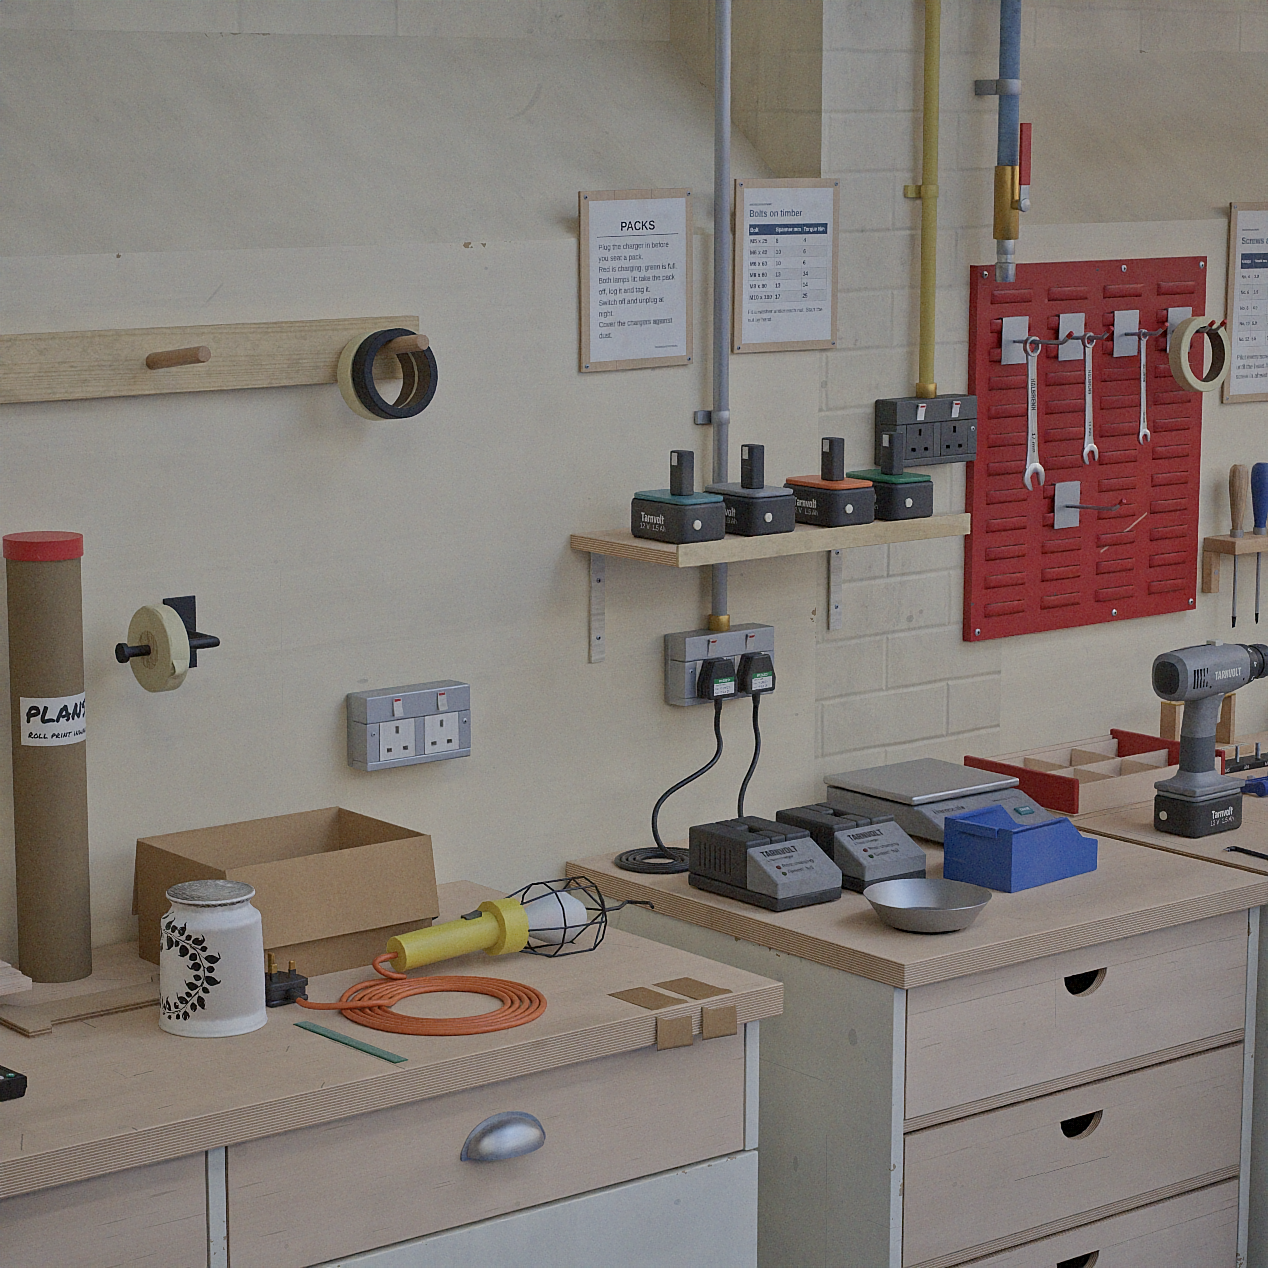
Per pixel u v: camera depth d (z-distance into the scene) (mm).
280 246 3463
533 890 3804
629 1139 3222
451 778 3704
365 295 3539
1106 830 3989
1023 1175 3560
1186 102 4648
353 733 3589
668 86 4060
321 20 3806
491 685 3724
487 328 3652
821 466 3852
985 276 4125
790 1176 3558
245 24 3741
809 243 3938
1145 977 3648
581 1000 3226
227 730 3500
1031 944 3489
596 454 3777
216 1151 2904
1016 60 4045
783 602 3999
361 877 3327
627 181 3854
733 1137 3313
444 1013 3178
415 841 3371
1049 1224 3602
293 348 3463
